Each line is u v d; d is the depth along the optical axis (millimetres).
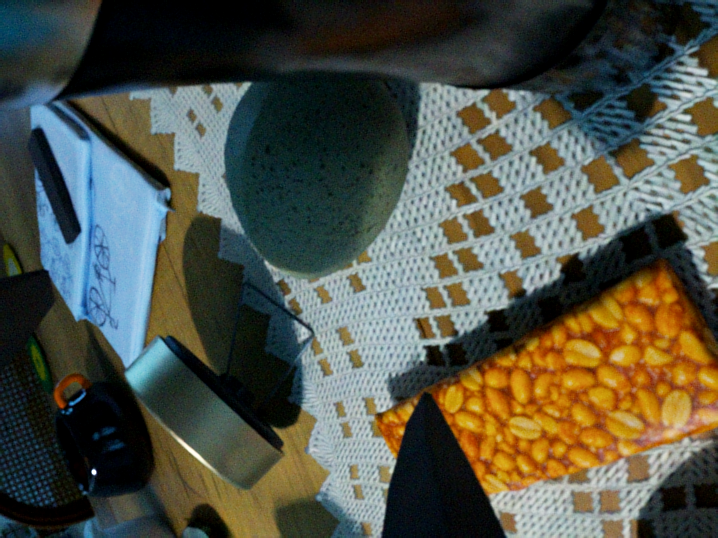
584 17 50
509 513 159
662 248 90
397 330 181
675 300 82
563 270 118
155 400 228
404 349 181
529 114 107
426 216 152
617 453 104
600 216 101
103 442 450
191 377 222
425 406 83
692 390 82
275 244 154
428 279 160
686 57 67
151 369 236
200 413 219
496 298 139
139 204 306
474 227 139
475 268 144
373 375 200
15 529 8209
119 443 451
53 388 751
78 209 386
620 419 102
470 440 150
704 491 93
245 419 222
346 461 233
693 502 95
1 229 710
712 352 78
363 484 227
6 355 116
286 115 125
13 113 491
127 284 364
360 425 217
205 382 223
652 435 94
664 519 105
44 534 6269
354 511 239
